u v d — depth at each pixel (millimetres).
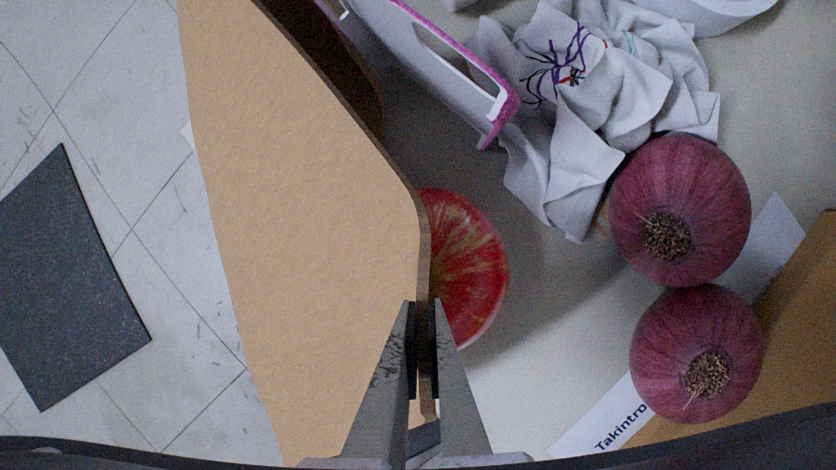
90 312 1081
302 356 211
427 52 149
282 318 212
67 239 1064
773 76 245
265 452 1100
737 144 251
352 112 169
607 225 261
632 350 230
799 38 241
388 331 191
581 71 228
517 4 251
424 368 147
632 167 214
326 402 208
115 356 1090
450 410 86
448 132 260
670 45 225
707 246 189
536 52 235
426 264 164
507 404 275
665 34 220
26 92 1040
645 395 219
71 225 1059
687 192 189
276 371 219
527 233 264
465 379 99
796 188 251
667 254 197
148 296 1074
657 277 213
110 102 1029
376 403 90
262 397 233
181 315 1073
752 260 258
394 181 171
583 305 266
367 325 196
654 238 197
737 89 248
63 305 1086
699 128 206
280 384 219
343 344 202
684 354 198
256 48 168
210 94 191
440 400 90
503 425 276
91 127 1039
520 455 65
